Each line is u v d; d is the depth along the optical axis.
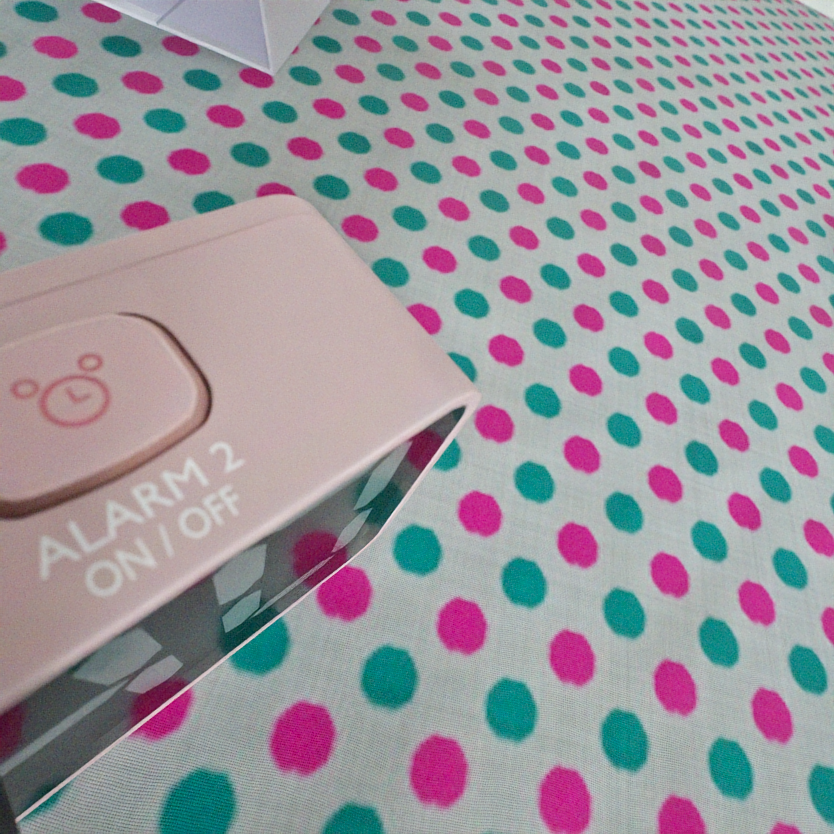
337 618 0.106
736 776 0.114
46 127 0.144
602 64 0.271
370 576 0.112
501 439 0.139
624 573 0.130
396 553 0.116
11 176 0.133
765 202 0.250
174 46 0.177
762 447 0.167
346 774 0.094
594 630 0.121
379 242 0.161
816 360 0.199
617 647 0.120
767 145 0.284
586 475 0.141
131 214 0.139
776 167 0.273
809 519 0.158
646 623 0.126
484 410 0.142
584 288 0.179
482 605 0.116
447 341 0.150
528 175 0.202
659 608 0.129
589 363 0.162
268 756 0.092
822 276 0.232
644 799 0.107
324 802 0.091
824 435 0.179
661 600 0.130
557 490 0.136
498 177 0.196
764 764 0.117
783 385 0.186
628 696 0.116
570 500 0.136
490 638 0.113
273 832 0.087
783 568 0.146
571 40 0.274
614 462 0.146
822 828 0.114
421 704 0.103
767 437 0.170
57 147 0.142
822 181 0.282
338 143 0.178
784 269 0.225
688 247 0.211
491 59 0.238
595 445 0.147
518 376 0.151
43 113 0.146
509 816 0.098
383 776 0.095
